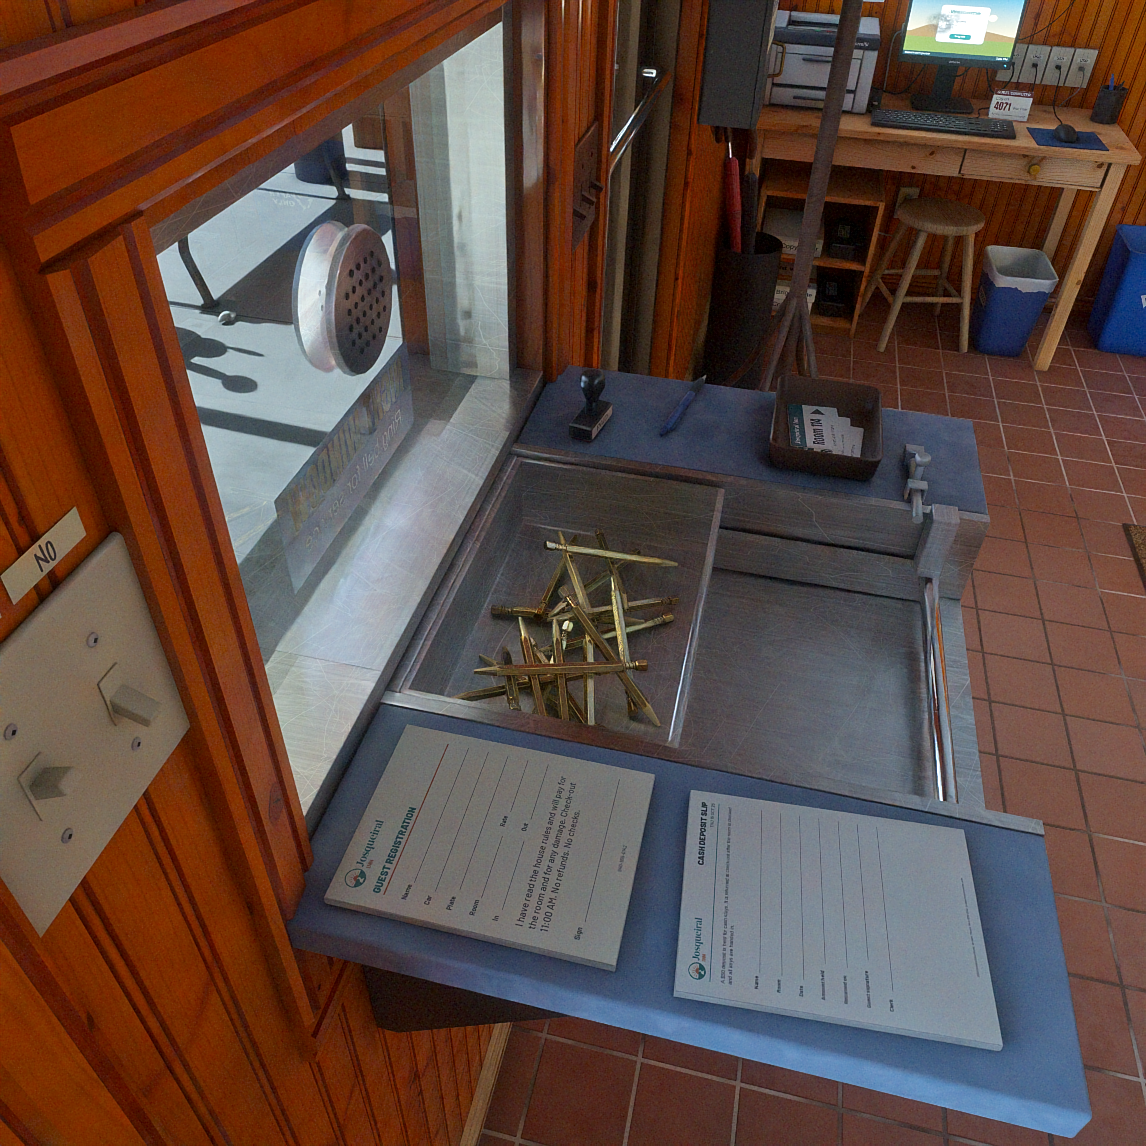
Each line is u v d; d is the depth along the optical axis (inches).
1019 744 80.64
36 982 13.66
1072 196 133.04
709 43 77.25
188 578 15.57
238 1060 22.23
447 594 31.58
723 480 36.75
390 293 29.32
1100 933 67.58
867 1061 20.30
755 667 34.52
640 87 76.77
